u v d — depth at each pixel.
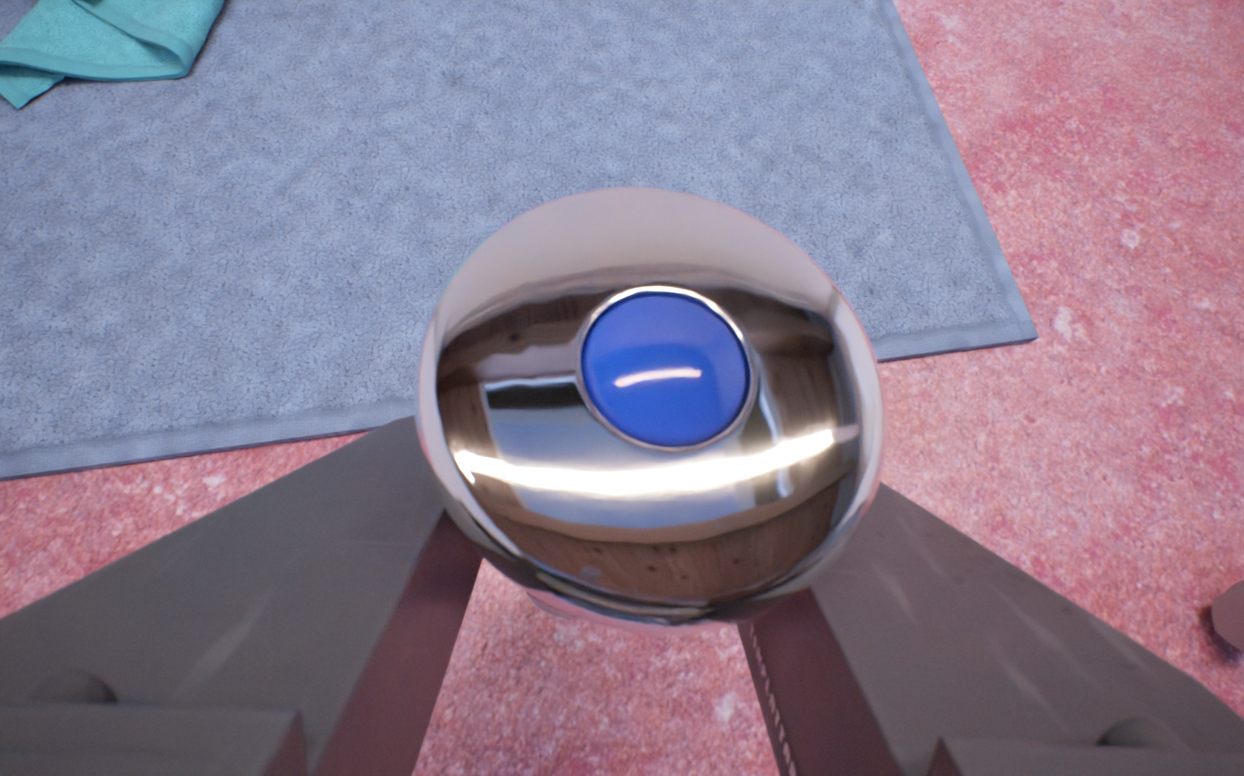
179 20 0.278
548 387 0.061
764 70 0.296
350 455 0.092
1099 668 0.060
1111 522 0.226
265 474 0.223
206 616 0.058
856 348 0.068
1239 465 0.236
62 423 0.224
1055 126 0.294
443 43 0.296
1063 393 0.244
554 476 0.057
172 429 0.224
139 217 0.256
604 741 0.196
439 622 0.080
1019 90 0.301
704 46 0.300
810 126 0.284
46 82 0.276
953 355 0.249
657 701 0.201
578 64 0.294
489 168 0.270
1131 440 0.238
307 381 0.232
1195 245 0.271
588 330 0.064
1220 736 0.053
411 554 0.069
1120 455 0.236
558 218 0.069
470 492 0.056
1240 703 0.206
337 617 0.059
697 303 0.068
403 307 0.245
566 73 0.291
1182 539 0.225
